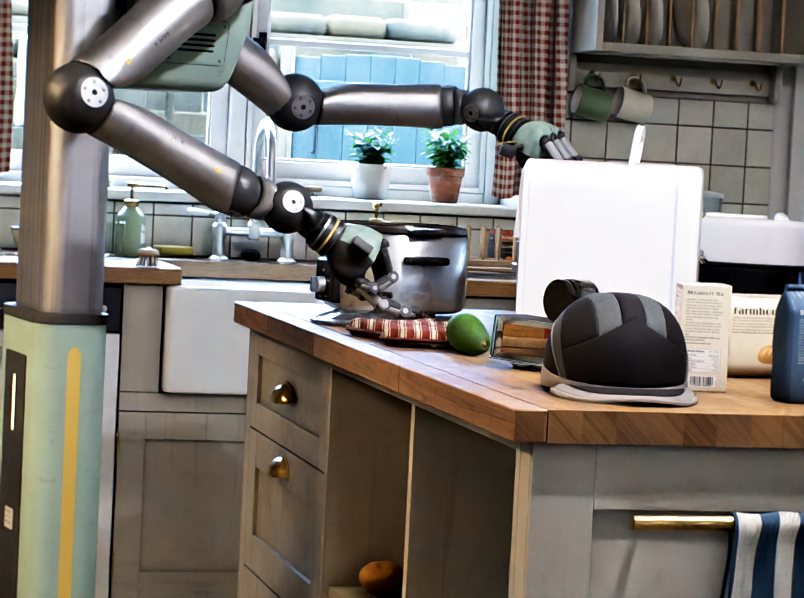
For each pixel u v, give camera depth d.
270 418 4.335
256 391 4.467
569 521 2.858
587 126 6.537
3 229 6.154
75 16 3.582
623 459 2.870
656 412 2.863
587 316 2.998
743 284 3.833
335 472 3.886
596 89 6.442
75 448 3.618
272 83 4.051
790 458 2.926
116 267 5.624
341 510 3.893
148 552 5.721
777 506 2.926
